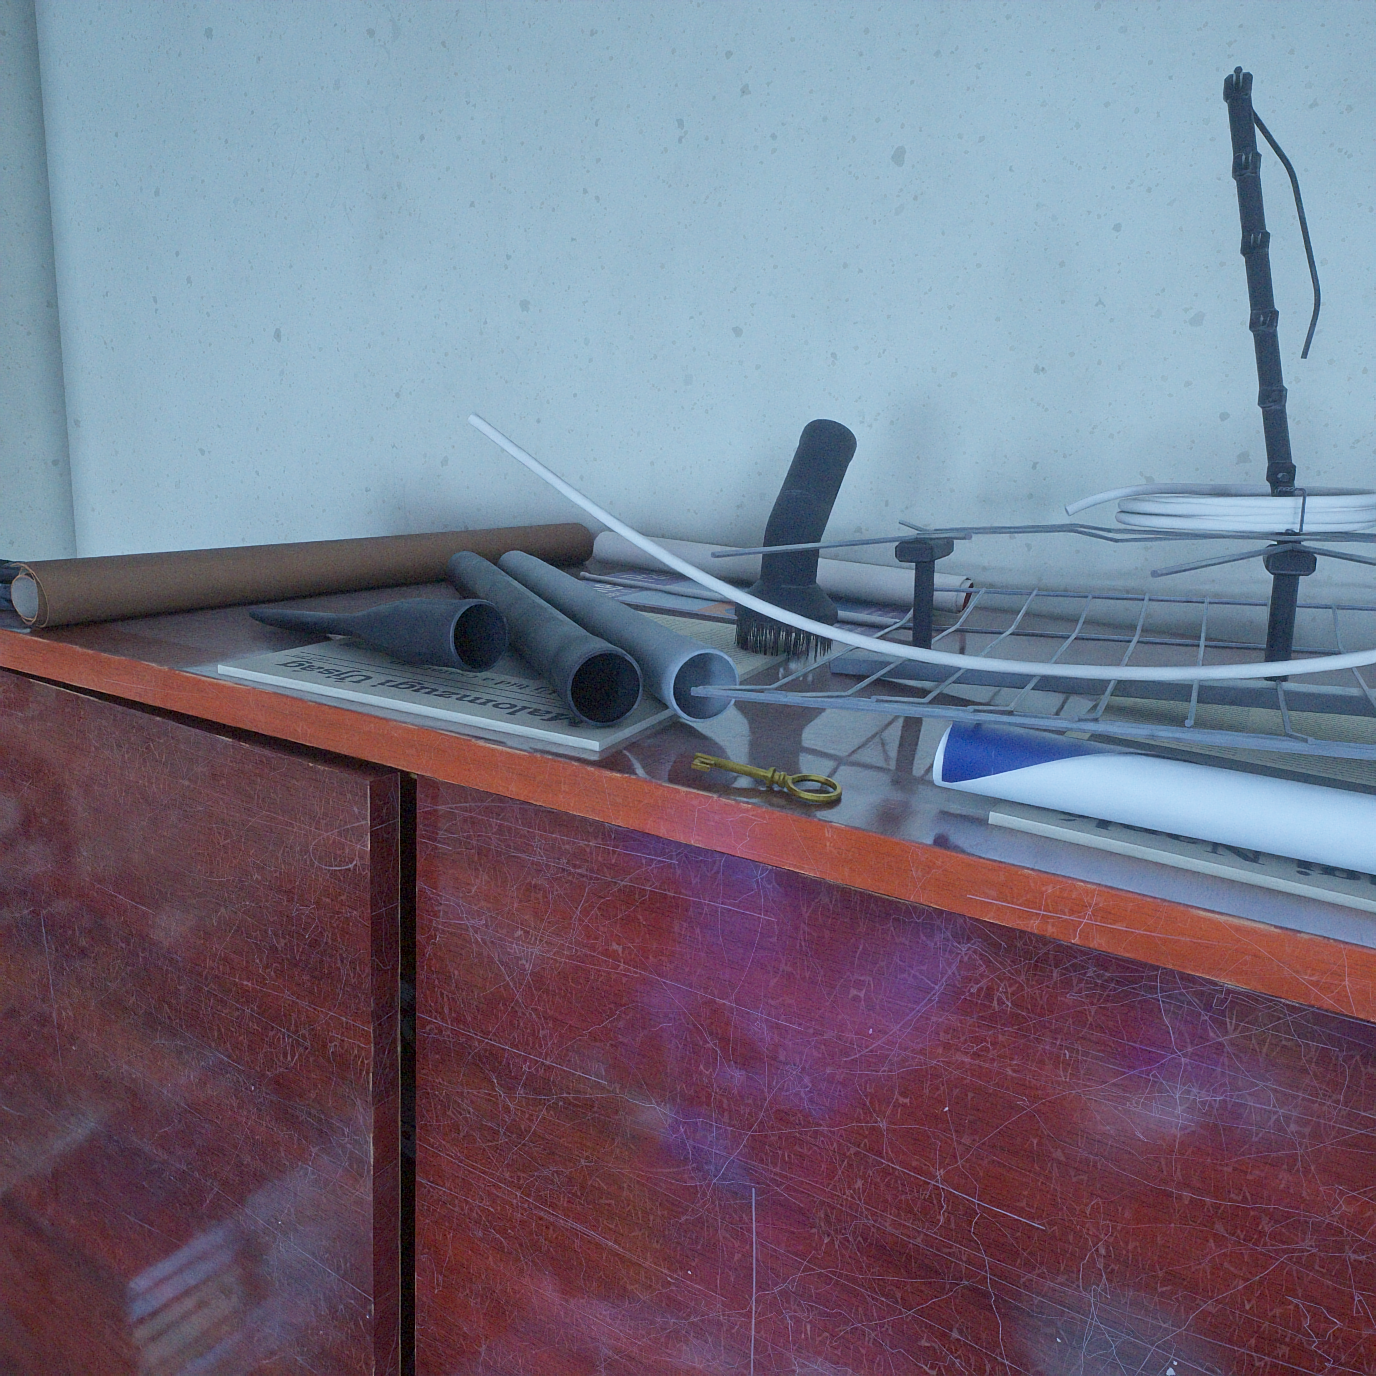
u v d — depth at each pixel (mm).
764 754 508
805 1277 486
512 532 1000
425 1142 588
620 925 499
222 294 1358
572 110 1090
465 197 1167
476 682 587
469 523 1245
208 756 583
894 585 920
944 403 974
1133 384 900
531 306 1154
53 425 1526
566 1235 551
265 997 595
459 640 608
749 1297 503
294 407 1337
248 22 1259
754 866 460
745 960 470
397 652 597
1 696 681
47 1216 773
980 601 991
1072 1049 409
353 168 1229
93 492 1544
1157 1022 393
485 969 543
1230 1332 401
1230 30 825
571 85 1085
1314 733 593
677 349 1085
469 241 1175
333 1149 588
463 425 1224
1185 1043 390
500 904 531
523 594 663
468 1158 574
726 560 996
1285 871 395
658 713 550
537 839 512
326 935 559
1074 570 948
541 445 1180
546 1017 530
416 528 1283
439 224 1189
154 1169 687
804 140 988
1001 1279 441
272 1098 609
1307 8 801
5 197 1423
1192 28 836
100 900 664
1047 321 922
